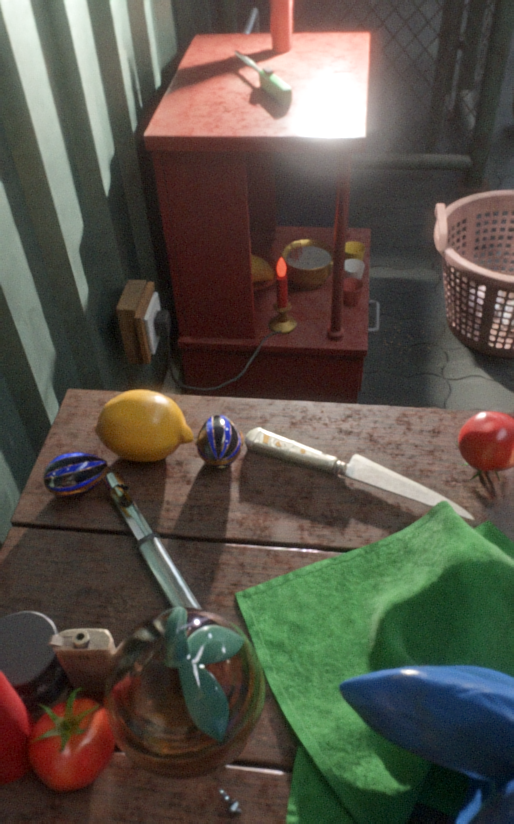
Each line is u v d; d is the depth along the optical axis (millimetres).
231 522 710
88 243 1218
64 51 1035
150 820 527
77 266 1094
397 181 2412
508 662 581
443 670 379
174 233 1406
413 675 375
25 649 572
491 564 588
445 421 791
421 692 368
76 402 841
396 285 2005
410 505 714
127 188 1393
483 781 501
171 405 745
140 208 1433
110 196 1224
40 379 983
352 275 1659
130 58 1383
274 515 714
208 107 1311
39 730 523
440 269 2047
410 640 602
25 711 541
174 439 737
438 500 706
